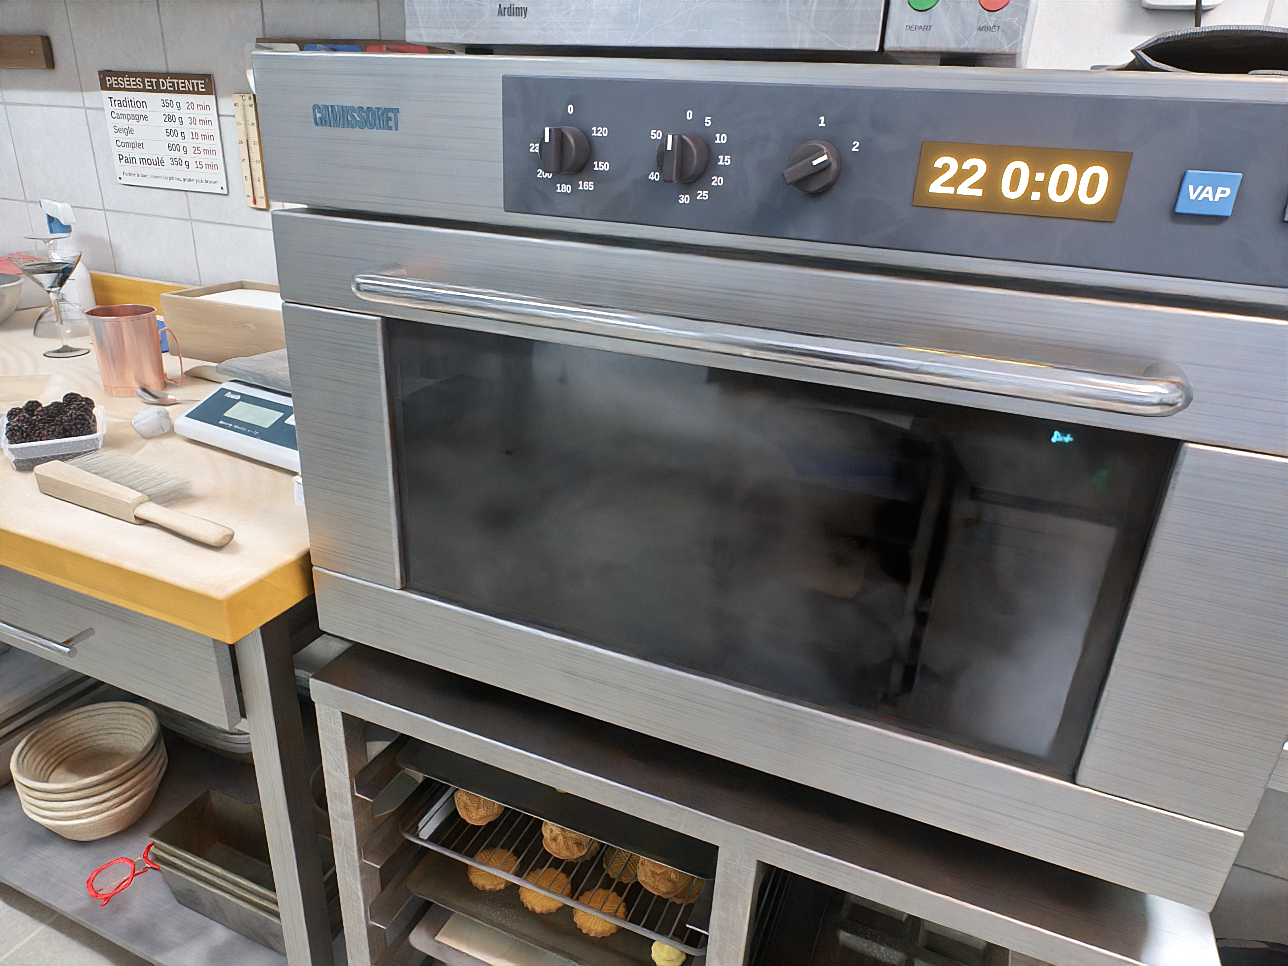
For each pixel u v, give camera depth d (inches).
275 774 36.61
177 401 49.48
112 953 55.27
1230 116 16.96
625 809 29.61
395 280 23.70
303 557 34.03
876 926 38.82
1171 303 19.00
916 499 44.47
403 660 35.44
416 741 39.02
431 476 33.24
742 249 22.03
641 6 23.30
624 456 49.20
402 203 25.40
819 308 21.57
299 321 28.48
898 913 39.27
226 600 30.74
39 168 71.26
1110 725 22.37
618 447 50.48
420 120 24.21
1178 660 21.11
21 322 65.78
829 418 44.80
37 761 55.20
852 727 25.51
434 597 30.88
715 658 28.19
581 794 30.21
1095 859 23.88
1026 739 27.49
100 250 71.79
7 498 37.09
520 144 23.11
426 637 31.38
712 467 48.28
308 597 36.22
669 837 34.74
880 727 25.31
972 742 24.87
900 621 33.86
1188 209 17.67
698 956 34.18
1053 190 18.58
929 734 25.11
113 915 50.40
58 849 54.62
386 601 31.55
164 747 58.29
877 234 20.34
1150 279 18.60
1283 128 16.70
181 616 31.95
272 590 32.78
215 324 56.72
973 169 19.05
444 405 31.13
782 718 26.40
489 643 30.22
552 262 24.05
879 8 21.10
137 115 64.74
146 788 55.62
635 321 21.12
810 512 43.20
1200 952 24.28
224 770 61.90
